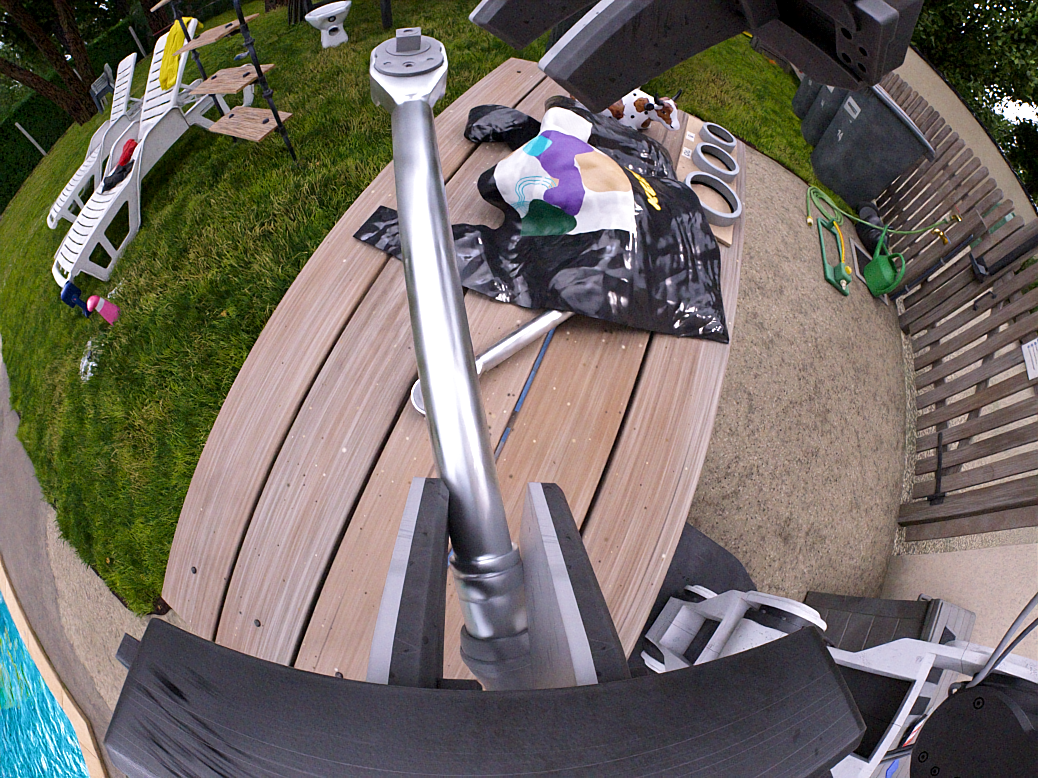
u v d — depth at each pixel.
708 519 1.009
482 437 0.094
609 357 0.321
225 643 0.234
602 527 0.286
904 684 0.127
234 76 0.800
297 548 0.265
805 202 1.444
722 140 0.422
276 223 1.176
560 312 0.308
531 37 0.077
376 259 0.334
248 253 1.131
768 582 0.964
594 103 0.069
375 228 0.337
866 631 0.595
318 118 1.352
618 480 0.295
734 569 0.812
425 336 0.094
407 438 0.294
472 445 0.091
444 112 0.400
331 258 0.332
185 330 1.041
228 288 1.087
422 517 0.076
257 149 1.325
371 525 0.275
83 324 0.988
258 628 0.243
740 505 1.024
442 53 0.109
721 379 0.324
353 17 1.885
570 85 0.062
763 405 1.111
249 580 0.253
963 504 0.626
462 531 0.089
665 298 0.314
